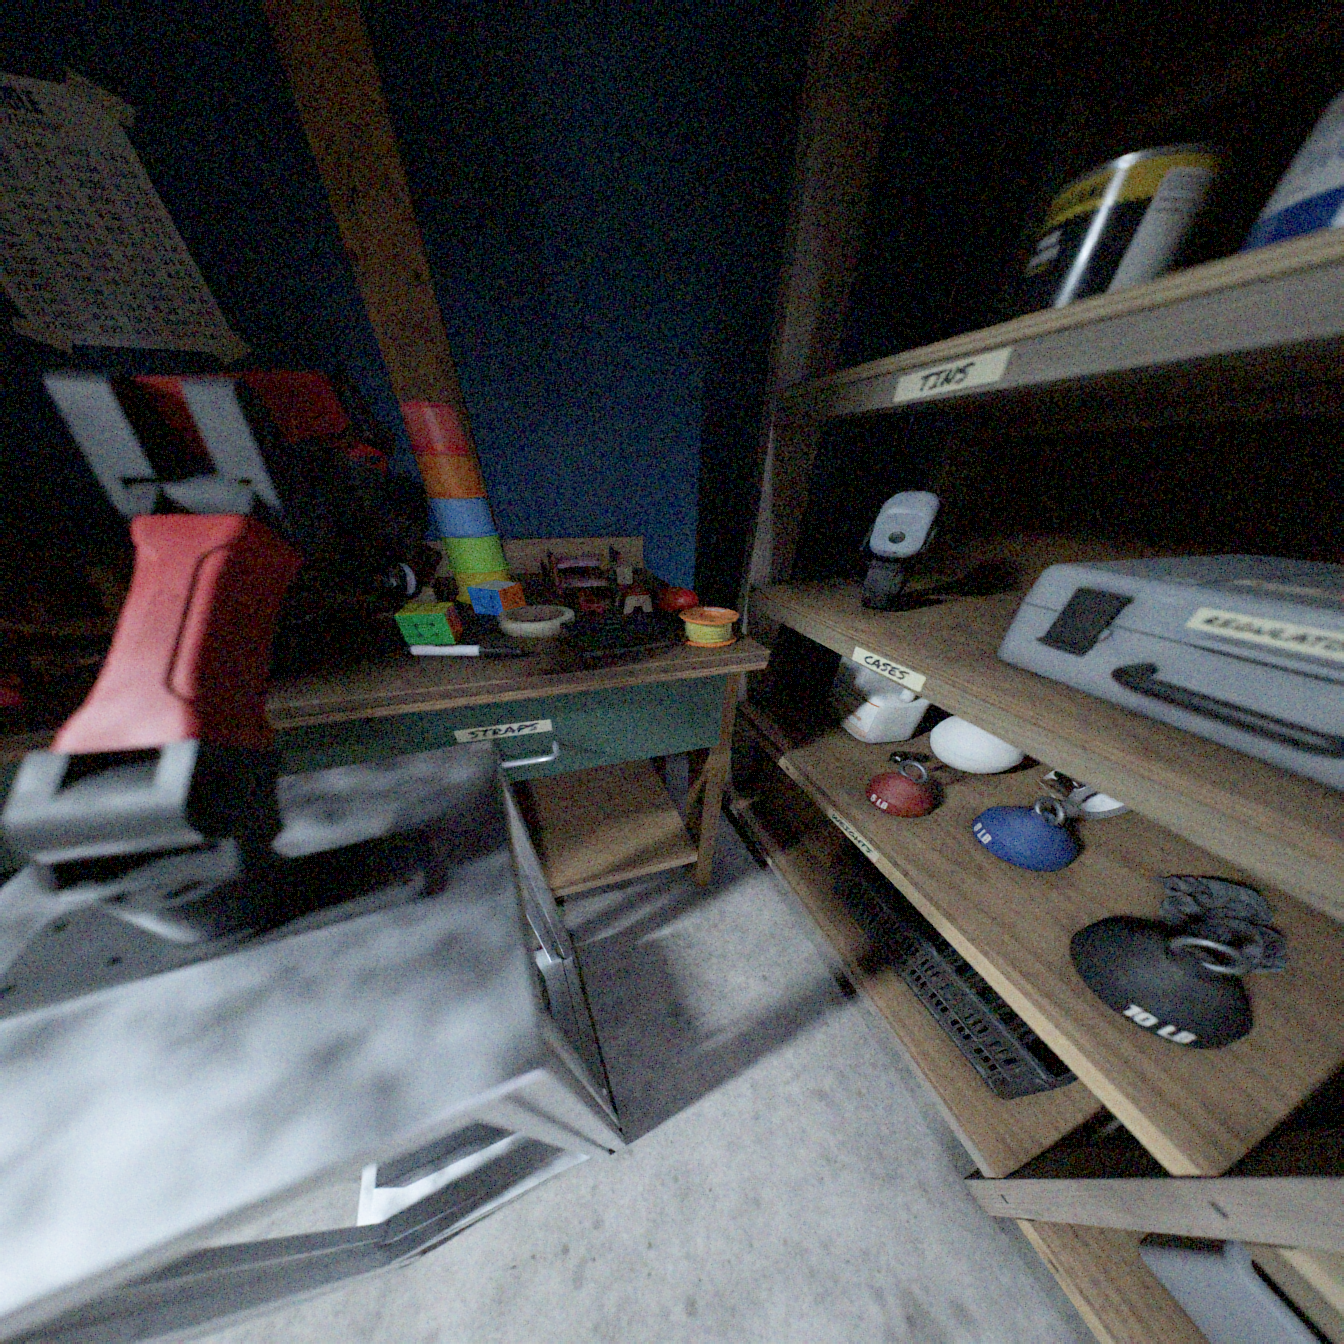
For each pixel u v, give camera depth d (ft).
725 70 1.988
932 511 1.789
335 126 1.539
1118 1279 1.580
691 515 3.296
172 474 0.910
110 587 1.818
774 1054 2.484
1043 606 1.418
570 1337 1.661
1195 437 1.854
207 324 2.002
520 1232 1.888
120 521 2.348
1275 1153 1.096
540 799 3.535
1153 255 1.076
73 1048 0.682
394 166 1.631
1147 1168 1.326
